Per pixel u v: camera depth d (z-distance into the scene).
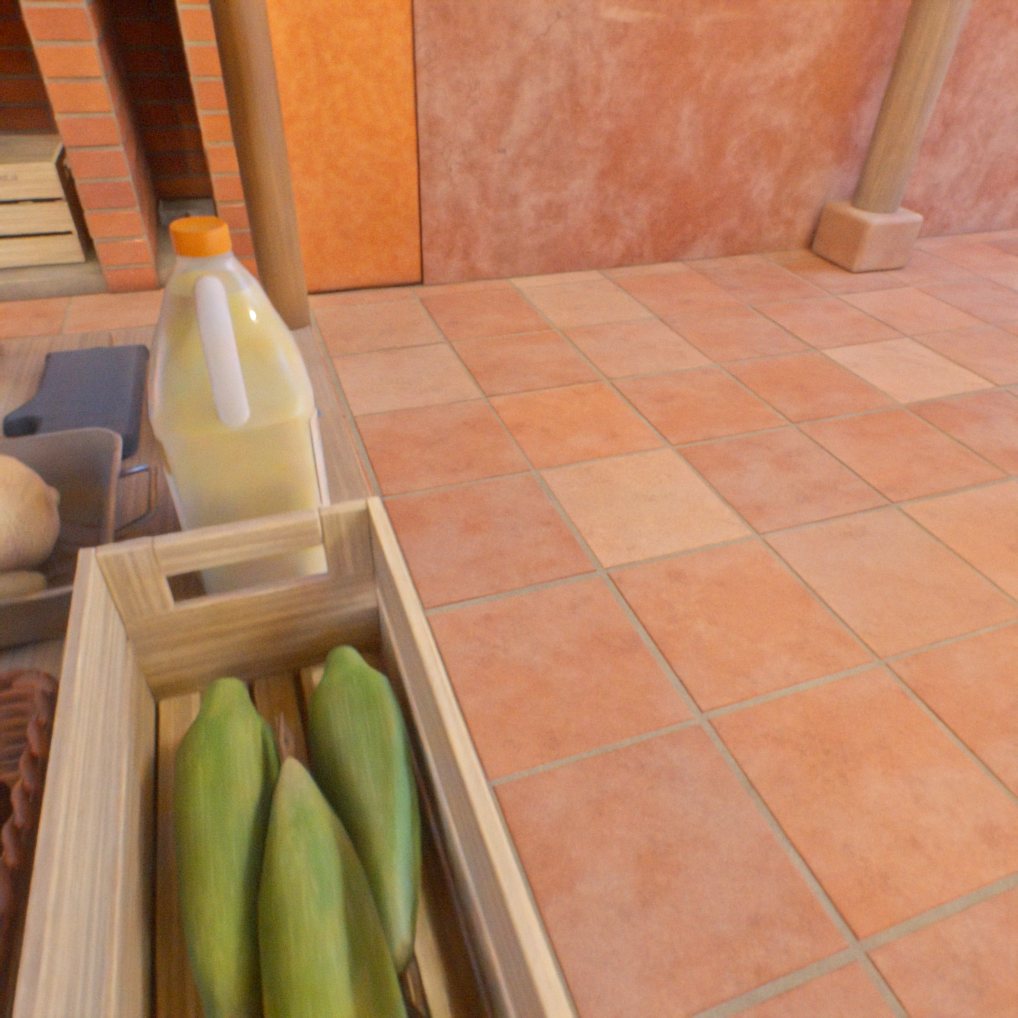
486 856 0.338
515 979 0.326
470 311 1.875
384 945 0.387
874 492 1.300
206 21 1.618
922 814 0.812
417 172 1.832
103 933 0.361
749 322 1.882
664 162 2.030
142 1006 0.399
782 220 2.273
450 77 1.725
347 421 1.429
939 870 0.763
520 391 1.550
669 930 0.707
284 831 0.404
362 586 0.574
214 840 0.416
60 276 1.834
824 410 1.529
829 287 2.101
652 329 1.826
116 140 1.689
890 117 2.009
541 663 0.964
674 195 2.099
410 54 1.671
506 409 1.487
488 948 0.384
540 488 1.274
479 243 1.986
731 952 0.694
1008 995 0.672
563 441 1.399
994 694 0.949
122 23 2.031
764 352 1.743
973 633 1.038
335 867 0.393
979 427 1.495
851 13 1.962
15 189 1.768
